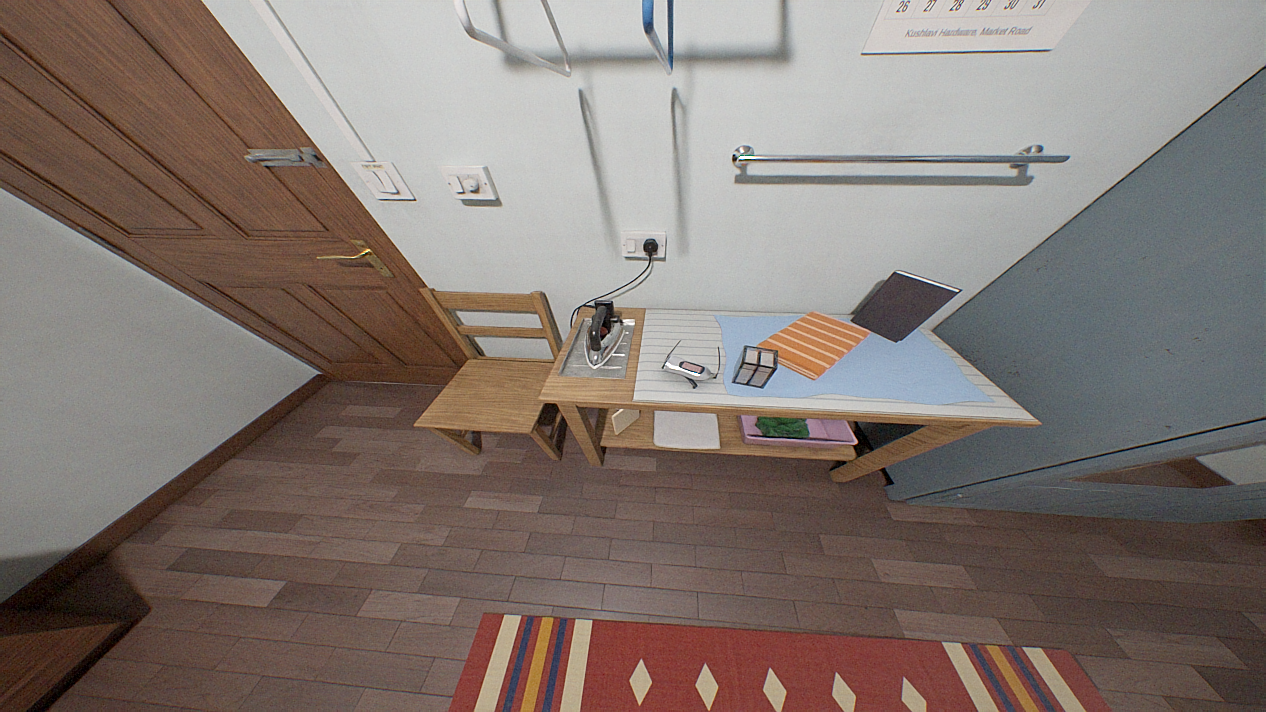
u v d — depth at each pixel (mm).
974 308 892
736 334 879
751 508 1145
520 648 844
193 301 1189
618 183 703
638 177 689
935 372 745
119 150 716
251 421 1395
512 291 1023
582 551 1035
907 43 486
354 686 792
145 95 622
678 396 690
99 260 991
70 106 646
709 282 932
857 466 1085
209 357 1250
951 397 677
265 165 720
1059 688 779
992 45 482
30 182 802
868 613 902
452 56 539
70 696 782
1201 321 517
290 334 1356
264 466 1296
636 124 605
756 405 673
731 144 623
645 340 864
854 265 846
